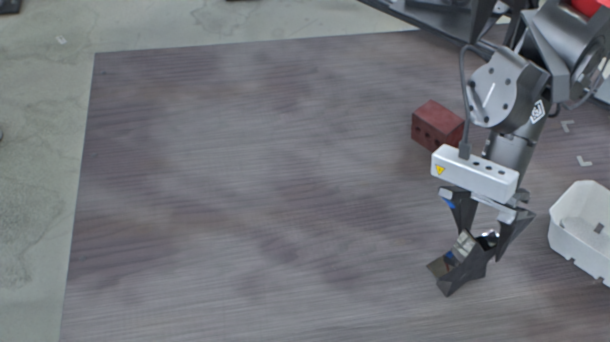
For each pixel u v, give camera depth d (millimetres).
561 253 711
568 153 813
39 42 1826
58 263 1403
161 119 796
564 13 465
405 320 654
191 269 671
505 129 483
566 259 714
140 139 773
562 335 657
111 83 827
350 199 742
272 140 789
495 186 467
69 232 1453
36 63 1774
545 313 671
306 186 749
